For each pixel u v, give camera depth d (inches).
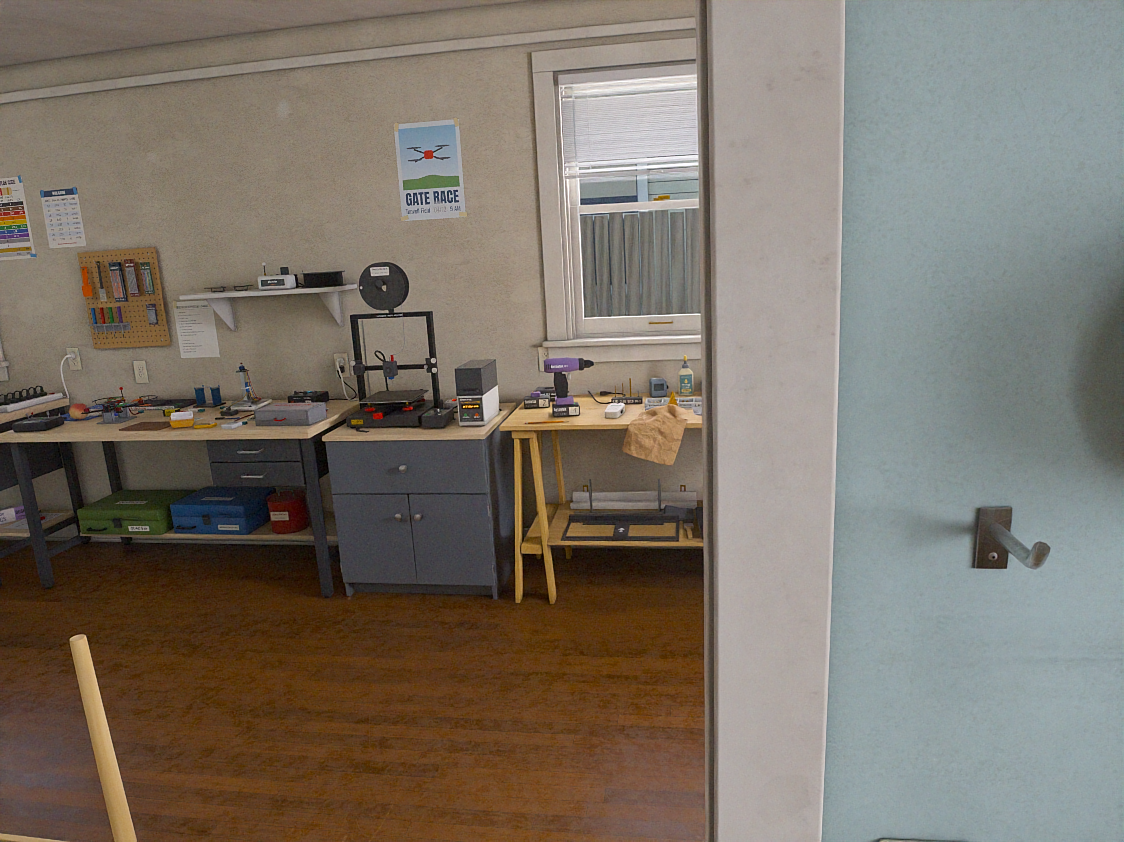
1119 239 18.98
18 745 92.87
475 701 98.66
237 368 149.88
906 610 22.03
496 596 127.08
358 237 140.26
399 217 138.30
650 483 142.84
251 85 136.69
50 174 146.39
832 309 19.75
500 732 92.00
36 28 122.21
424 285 140.52
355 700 100.11
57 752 91.30
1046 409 20.19
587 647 110.59
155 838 76.74
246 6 120.07
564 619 119.27
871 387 20.74
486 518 123.29
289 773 86.17
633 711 94.78
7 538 166.53
